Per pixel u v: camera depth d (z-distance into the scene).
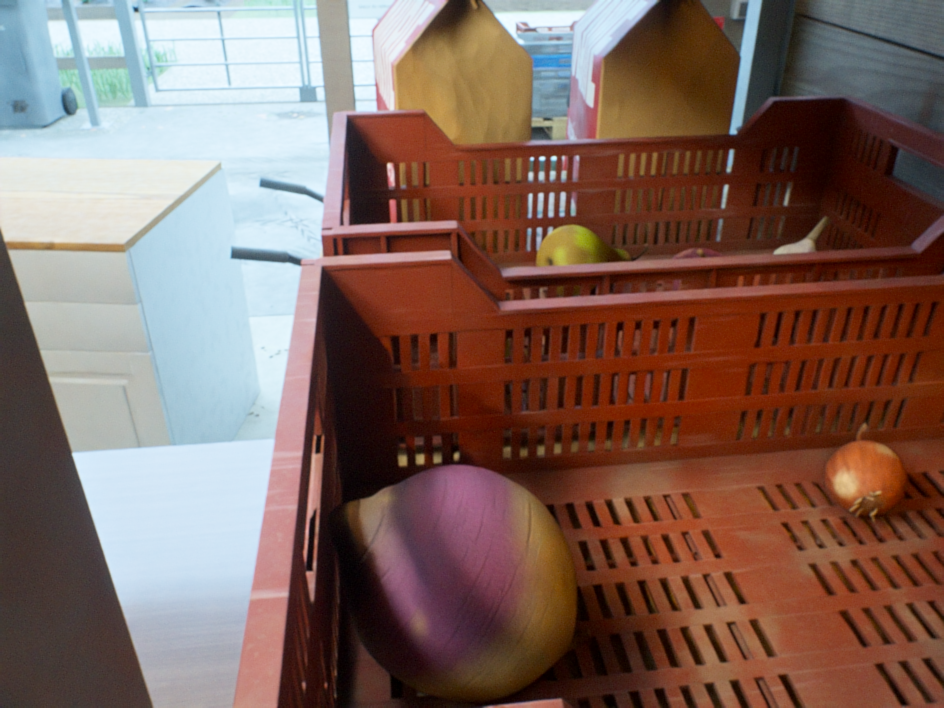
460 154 0.754
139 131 5.505
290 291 3.307
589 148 0.766
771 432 0.585
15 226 1.810
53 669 0.111
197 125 5.639
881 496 0.466
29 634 0.105
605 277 0.512
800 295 0.480
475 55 0.781
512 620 0.332
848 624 0.433
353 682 0.386
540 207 0.999
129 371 1.882
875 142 0.729
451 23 0.777
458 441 0.507
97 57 5.977
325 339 0.440
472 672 0.334
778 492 0.506
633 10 0.807
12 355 0.104
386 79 0.852
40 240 1.736
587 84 0.851
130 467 1.061
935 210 0.656
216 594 0.869
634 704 0.391
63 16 5.819
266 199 4.288
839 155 0.788
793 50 1.055
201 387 2.160
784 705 0.374
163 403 1.935
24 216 1.866
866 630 0.412
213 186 2.196
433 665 0.334
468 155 0.755
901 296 0.491
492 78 0.790
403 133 0.737
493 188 0.774
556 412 0.502
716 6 2.517
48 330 1.844
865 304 0.490
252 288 3.333
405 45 0.775
